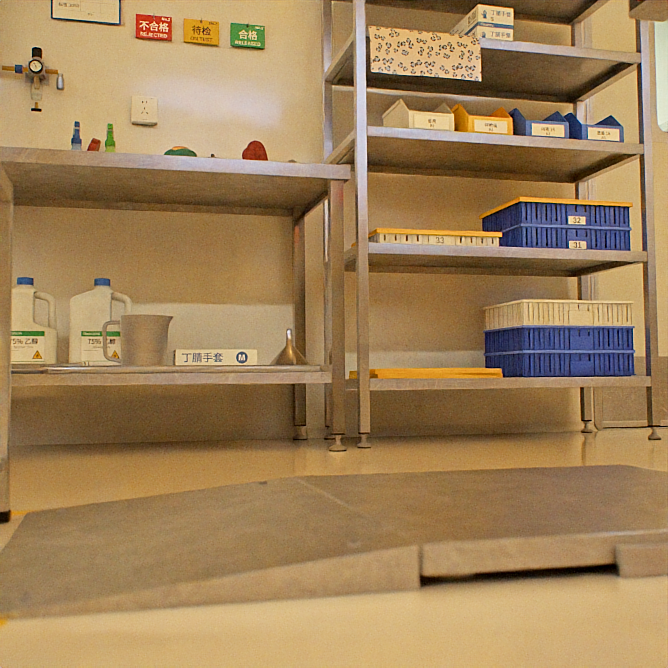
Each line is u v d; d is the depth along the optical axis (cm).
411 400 305.0
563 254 267.4
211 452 237.0
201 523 102.9
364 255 251.1
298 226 290.0
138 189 262.8
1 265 122.0
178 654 61.3
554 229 273.3
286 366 244.0
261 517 102.8
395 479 131.9
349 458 214.8
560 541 83.2
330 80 293.2
